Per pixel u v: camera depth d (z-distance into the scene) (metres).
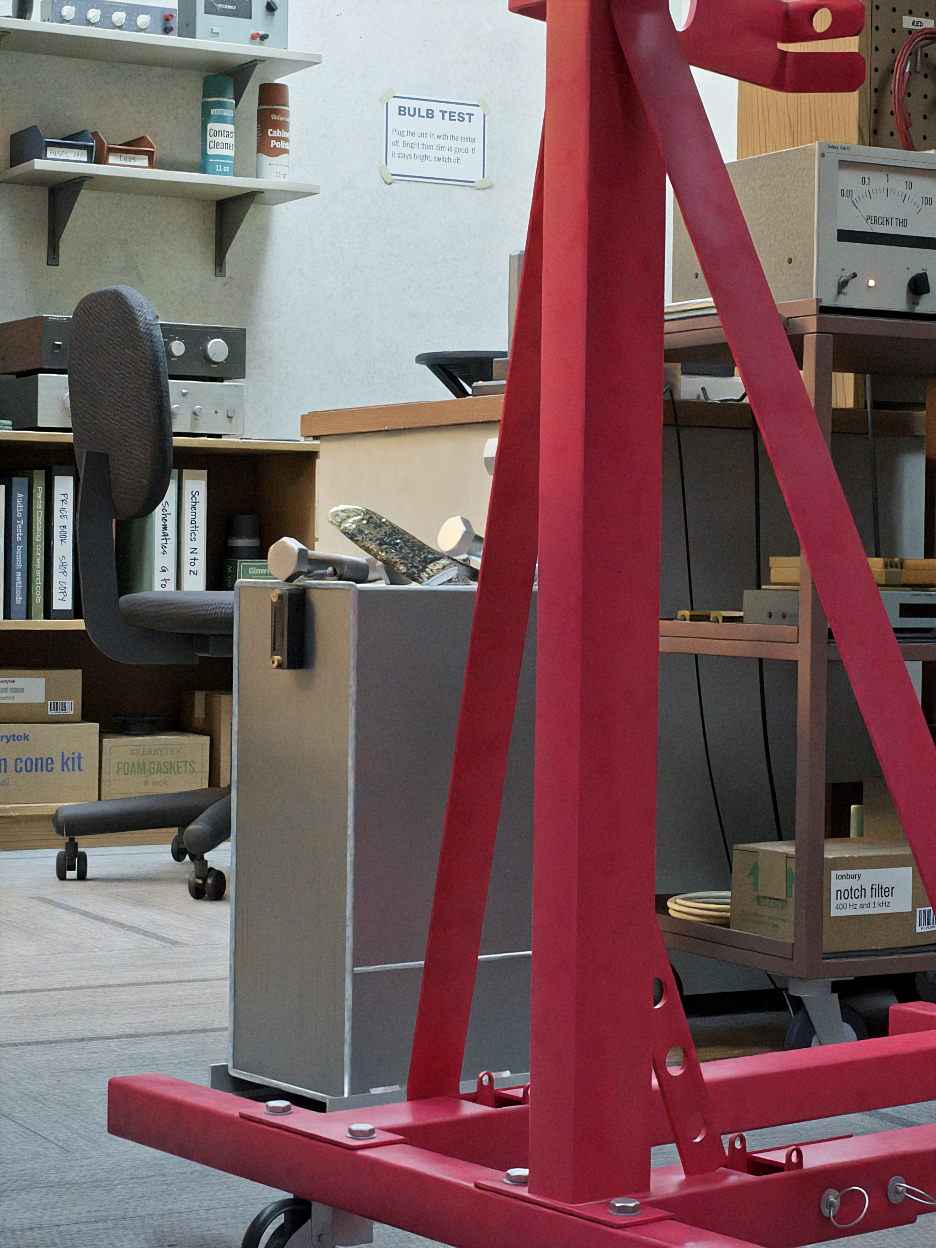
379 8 5.753
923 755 1.666
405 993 2.635
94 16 5.296
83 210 5.449
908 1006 2.581
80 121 5.442
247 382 5.627
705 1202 1.798
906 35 3.371
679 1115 1.824
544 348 1.759
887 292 2.841
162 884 4.586
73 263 5.441
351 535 2.680
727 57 2.463
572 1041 1.739
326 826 2.625
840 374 3.367
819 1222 1.866
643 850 1.770
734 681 3.296
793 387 1.709
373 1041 2.613
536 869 1.766
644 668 1.766
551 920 1.754
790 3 2.542
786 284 2.847
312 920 2.643
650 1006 1.777
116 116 5.478
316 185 5.448
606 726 1.747
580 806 1.736
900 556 3.405
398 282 5.789
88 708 5.459
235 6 5.446
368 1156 1.899
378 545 2.680
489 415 3.192
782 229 2.854
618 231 1.743
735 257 1.718
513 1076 2.713
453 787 1.980
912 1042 2.370
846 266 2.815
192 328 5.260
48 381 5.119
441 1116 2.016
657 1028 1.809
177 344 5.225
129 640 4.548
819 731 2.750
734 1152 1.896
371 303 5.759
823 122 3.400
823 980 2.767
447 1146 2.015
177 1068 2.911
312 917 2.643
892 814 3.058
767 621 2.874
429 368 5.578
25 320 5.186
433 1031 2.067
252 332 5.630
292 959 2.671
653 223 1.762
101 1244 2.153
